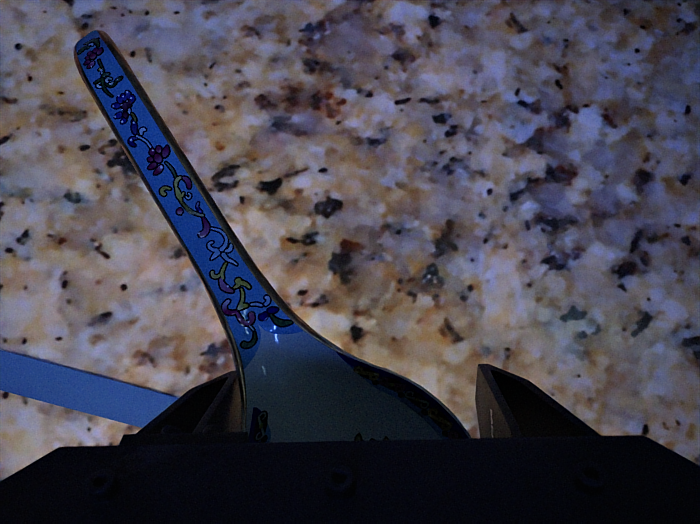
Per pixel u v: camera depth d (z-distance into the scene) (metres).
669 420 0.242
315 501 0.089
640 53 0.276
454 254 0.248
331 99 0.257
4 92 0.244
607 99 0.270
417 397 0.156
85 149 0.242
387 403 0.164
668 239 0.258
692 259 0.257
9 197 0.235
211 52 0.256
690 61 0.278
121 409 0.223
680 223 0.260
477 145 0.259
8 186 0.236
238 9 0.261
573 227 0.255
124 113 0.189
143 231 0.238
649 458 0.091
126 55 0.252
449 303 0.243
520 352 0.242
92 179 0.240
